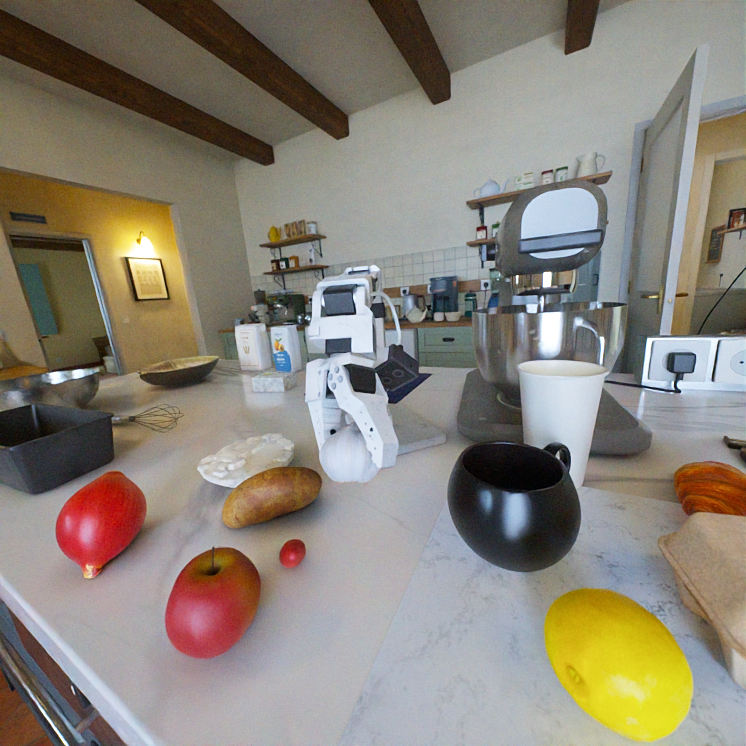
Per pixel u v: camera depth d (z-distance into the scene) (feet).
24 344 7.456
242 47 6.312
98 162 8.557
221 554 0.763
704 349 1.967
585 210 1.208
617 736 0.536
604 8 6.592
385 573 0.889
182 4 5.262
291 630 0.756
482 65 7.857
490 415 1.599
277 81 7.182
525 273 1.445
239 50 6.254
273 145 11.148
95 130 8.475
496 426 1.490
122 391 3.303
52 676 1.702
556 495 0.771
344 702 0.613
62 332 23.589
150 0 5.066
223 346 12.117
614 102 6.926
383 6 5.498
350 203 10.342
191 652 0.654
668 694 0.471
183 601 0.660
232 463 1.326
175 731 0.591
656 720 0.465
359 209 10.247
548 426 1.125
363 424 0.809
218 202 11.741
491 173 8.311
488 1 6.206
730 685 0.589
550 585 0.811
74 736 0.996
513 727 0.557
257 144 10.609
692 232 9.745
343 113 9.495
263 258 12.610
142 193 9.518
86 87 6.868
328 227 10.927
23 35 5.808
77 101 8.074
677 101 4.991
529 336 1.369
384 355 1.078
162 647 0.741
